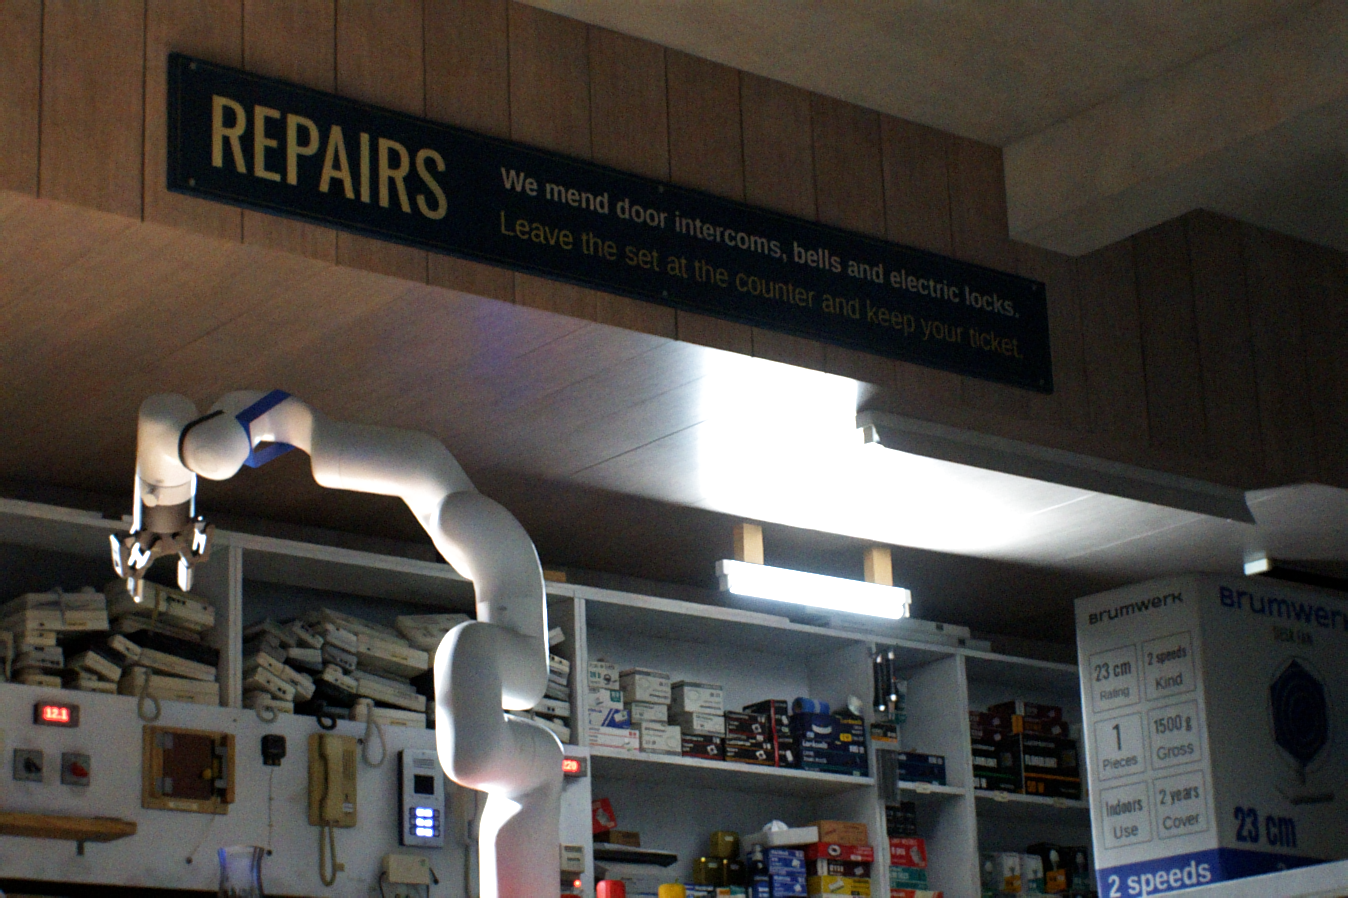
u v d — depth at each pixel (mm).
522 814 3463
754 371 5938
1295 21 5855
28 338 5562
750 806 7596
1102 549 7467
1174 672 2648
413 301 5448
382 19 5438
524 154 5553
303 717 6506
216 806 6278
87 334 5556
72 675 6287
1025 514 7106
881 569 7334
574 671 7039
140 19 5089
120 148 4997
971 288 6273
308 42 5313
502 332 5641
